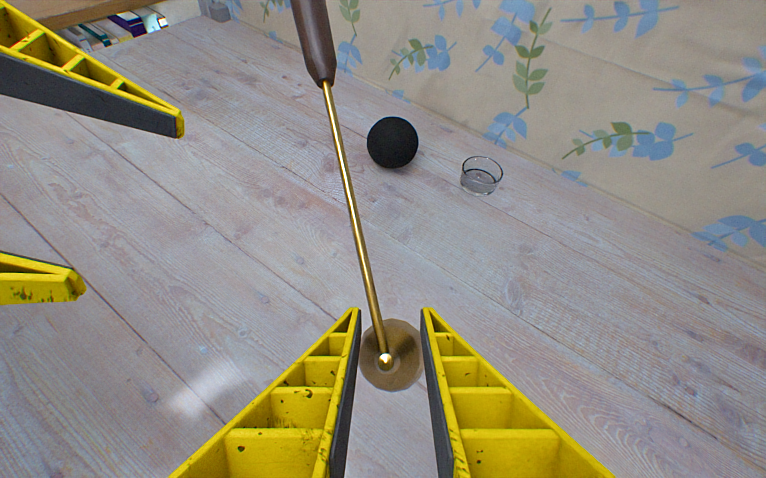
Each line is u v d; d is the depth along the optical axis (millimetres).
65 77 140
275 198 473
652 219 498
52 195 451
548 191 517
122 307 368
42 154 493
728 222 445
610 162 486
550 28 434
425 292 403
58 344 342
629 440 325
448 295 403
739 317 411
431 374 115
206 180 484
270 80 644
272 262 413
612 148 474
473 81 533
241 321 368
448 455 82
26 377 322
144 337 351
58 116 544
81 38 876
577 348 375
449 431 87
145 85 608
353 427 316
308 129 566
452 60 533
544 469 87
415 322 380
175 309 371
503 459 87
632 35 392
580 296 414
